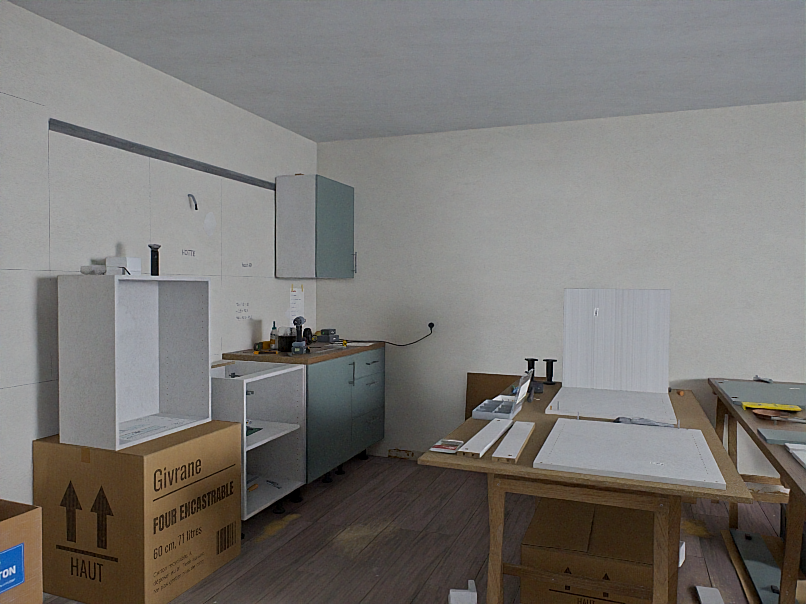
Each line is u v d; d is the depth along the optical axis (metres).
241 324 4.018
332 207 4.437
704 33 2.740
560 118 4.139
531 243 4.314
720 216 3.879
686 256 3.957
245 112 4.010
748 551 3.053
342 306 4.869
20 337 2.568
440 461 2.029
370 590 2.674
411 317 4.659
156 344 3.109
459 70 3.237
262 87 3.545
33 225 2.613
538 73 3.272
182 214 3.472
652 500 2.049
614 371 3.365
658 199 4.007
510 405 2.847
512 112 4.007
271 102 3.835
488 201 4.417
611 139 4.101
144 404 3.041
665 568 2.009
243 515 3.075
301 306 4.737
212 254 3.727
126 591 2.453
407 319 4.672
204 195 3.646
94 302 2.496
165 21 2.665
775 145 3.758
